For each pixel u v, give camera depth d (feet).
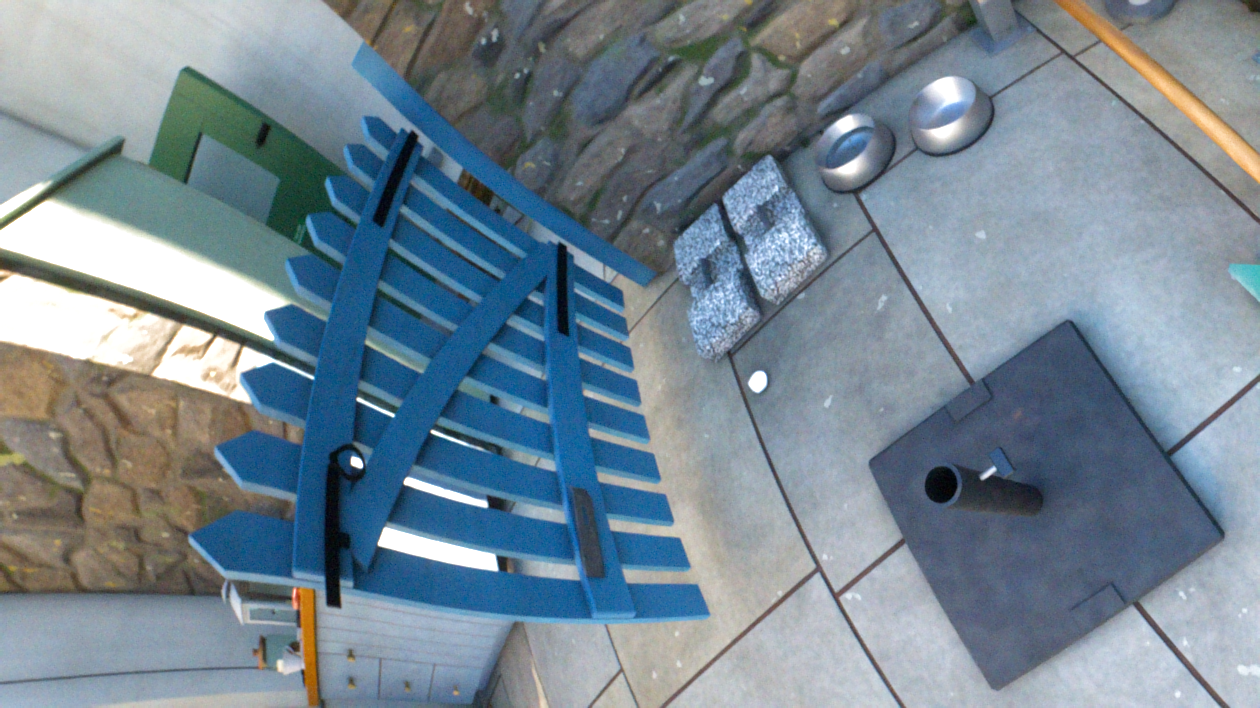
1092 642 2.532
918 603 2.618
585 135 2.208
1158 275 3.172
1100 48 3.852
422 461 0.792
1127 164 3.451
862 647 2.541
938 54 3.982
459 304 1.334
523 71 1.495
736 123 3.174
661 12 2.137
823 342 3.157
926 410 2.974
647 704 2.330
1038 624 2.467
